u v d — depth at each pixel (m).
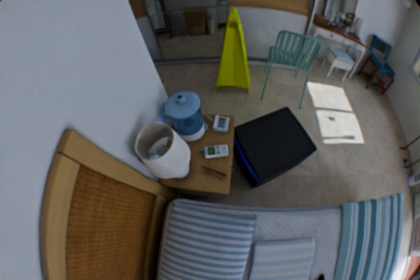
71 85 0.256
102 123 0.391
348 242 0.472
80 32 0.226
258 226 0.622
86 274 0.220
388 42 0.899
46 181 0.201
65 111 0.253
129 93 0.505
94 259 0.273
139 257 0.516
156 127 0.578
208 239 0.521
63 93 0.237
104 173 0.355
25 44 0.090
